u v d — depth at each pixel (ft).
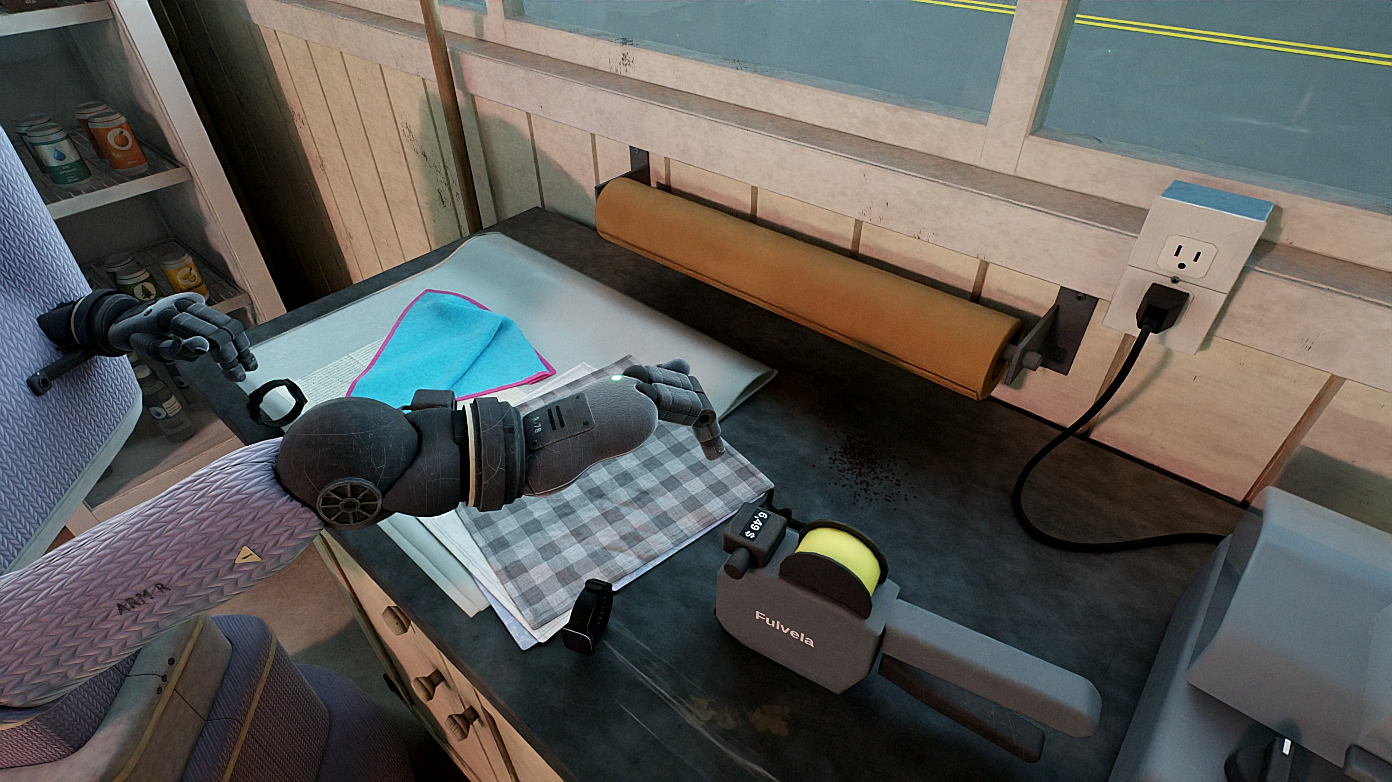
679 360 1.564
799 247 2.383
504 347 2.644
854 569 1.392
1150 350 2.037
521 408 2.374
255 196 6.960
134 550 1.127
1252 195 1.834
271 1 4.598
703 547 1.934
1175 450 2.132
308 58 4.706
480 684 1.658
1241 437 1.989
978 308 2.080
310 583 5.356
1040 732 1.449
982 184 2.180
